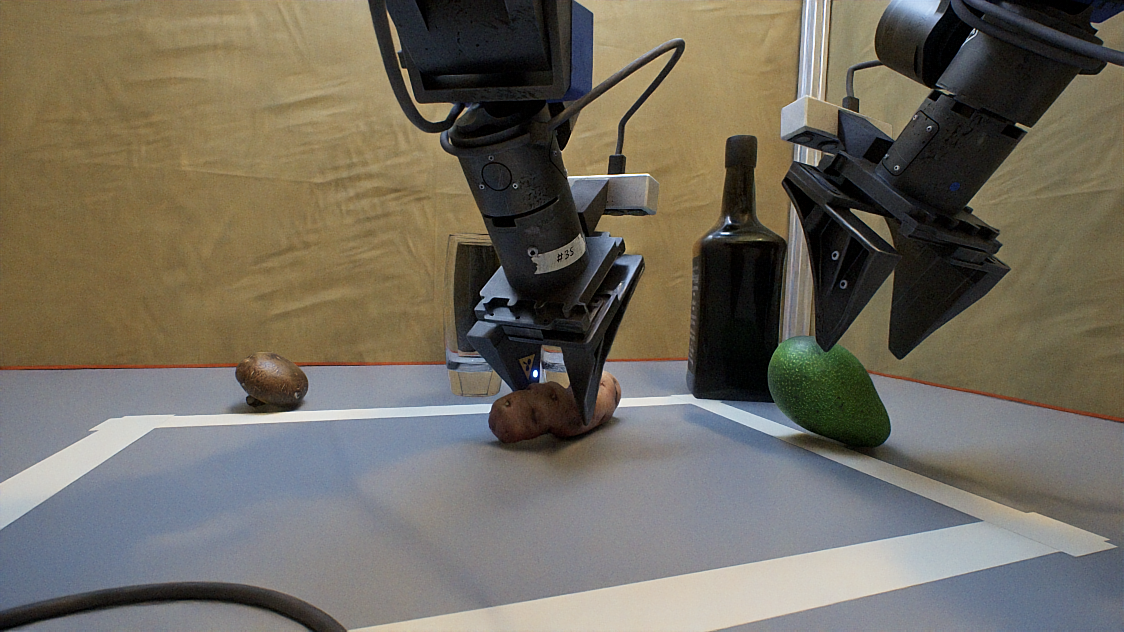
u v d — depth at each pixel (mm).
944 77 305
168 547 213
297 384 439
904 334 376
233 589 179
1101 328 518
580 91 282
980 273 337
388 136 665
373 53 653
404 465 319
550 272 328
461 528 241
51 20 548
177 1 580
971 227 318
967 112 300
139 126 580
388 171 668
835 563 220
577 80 278
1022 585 207
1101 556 232
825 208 334
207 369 606
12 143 544
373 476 300
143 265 591
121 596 174
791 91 866
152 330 598
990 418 501
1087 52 227
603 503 275
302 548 217
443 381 589
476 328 366
